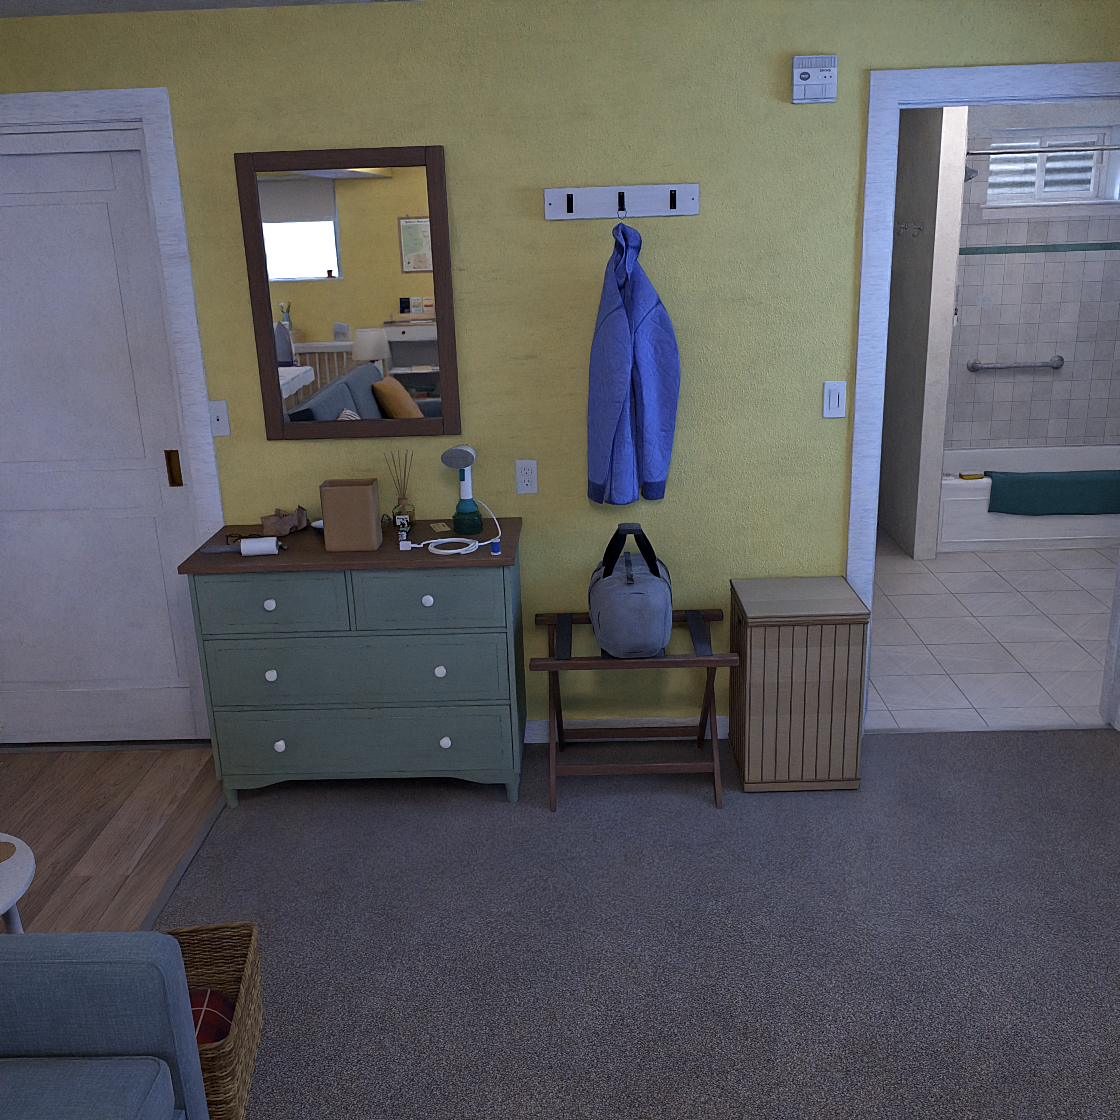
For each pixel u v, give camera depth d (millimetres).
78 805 3547
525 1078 2364
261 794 3574
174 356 3477
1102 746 3690
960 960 2681
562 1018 2536
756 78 3200
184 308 3414
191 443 3544
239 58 3209
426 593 3239
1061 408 6277
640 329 3319
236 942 2503
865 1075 2340
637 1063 2395
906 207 5616
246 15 3174
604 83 3212
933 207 5184
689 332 3425
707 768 3450
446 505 3609
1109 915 2828
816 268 3359
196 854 3247
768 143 3253
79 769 3782
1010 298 6097
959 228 5161
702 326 3418
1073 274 6052
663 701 3808
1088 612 4871
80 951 1857
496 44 3185
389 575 3227
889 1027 2473
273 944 2831
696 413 3501
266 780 3449
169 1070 1864
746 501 3586
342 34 3185
